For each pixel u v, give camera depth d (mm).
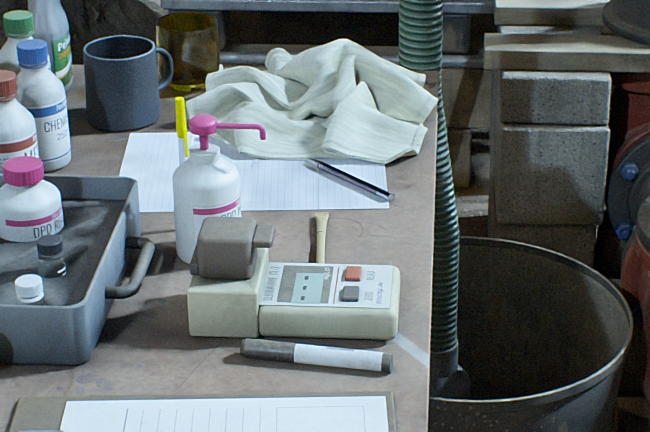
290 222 1623
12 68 1785
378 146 1771
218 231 1403
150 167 1748
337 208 1649
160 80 1913
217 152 1508
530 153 2790
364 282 1431
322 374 1358
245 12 3758
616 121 2954
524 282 2534
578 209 2835
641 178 2805
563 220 2847
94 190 1590
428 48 2188
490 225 2957
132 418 1291
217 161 1512
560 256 2483
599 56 2747
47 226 1512
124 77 1811
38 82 1700
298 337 1415
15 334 1360
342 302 1398
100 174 1735
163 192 1690
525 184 2818
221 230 1404
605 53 2744
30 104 1699
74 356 1366
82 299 1405
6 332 1360
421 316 1446
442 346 2404
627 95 2914
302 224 1619
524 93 2757
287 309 1393
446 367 2420
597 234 3141
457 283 2380
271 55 1987
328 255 1556
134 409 1303
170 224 1622
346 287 1414
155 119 1859
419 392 1331
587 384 2157
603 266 3088
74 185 1589
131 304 1473
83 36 3825
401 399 1322
